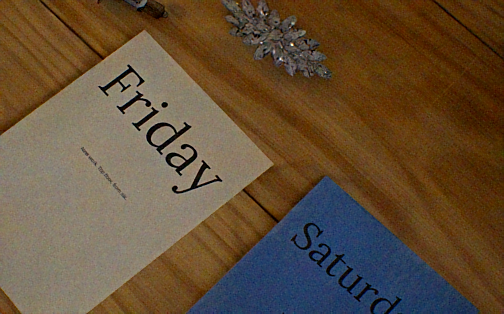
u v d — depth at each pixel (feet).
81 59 1.890
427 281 1.707
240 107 1.846
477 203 1.766
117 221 1.759
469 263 1.722
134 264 1.728
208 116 1.835
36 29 1.917
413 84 1.860
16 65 1.887
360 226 1.748
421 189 1.778
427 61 1.879
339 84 1.862
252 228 1.755
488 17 1.916
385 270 1.716
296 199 1.774
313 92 1.856
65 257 1.735
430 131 1.822
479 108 1.839
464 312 1.684
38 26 1.920
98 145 1.816
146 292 1.713
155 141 1.817
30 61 1.890
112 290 1.710
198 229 1.756
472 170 1.791
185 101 1.848
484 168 1.792
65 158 1.807
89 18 1.924
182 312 1.698
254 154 1.805
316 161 1.802
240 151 1.807
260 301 1.699
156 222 1.757
